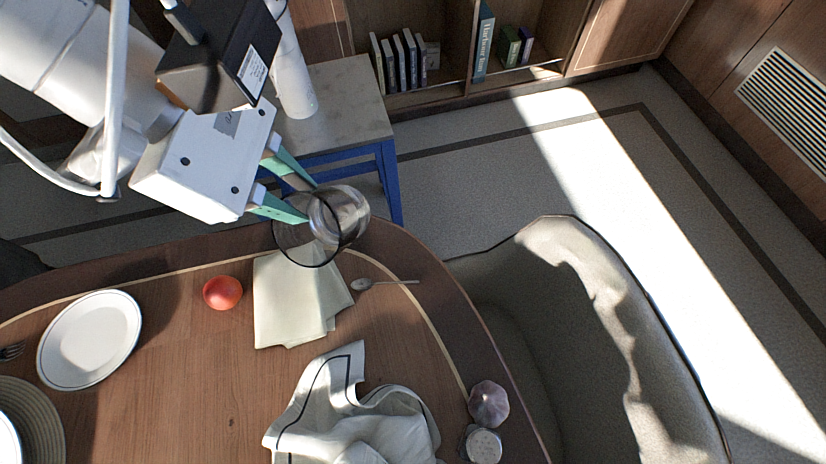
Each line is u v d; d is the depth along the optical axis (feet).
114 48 0.499
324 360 1.662
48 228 5.307
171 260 2.041
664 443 1.395
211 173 0.873
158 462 1.562
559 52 5.477
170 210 5.318
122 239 5.128
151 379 1.733
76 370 1.756
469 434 1.297
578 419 2.039
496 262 2.166
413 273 1.906
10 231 5.327
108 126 0.528
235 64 0.613
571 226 1.740
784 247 4.428
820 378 3.728
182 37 0.644
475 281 2.325
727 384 3.758
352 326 1.792
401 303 1.832
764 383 3.740
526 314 2.418
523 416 1.555
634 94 5.822
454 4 4.971
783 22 4.119
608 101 5.786
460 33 5.000
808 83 4.012
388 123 2.903
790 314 4.049
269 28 0.703
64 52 0.646
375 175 5.379
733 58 4.730
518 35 5.568
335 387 1.580
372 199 5.174
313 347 1.755
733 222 4.632
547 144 5.446
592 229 1.729
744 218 4.649
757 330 3.991
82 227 5.275
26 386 1.746
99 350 1.797
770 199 4.755
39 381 1.764
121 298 1.904
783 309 4.079
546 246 1.847
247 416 1.627
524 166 5.277
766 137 4.560
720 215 4.692
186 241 2.095
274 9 2.222
